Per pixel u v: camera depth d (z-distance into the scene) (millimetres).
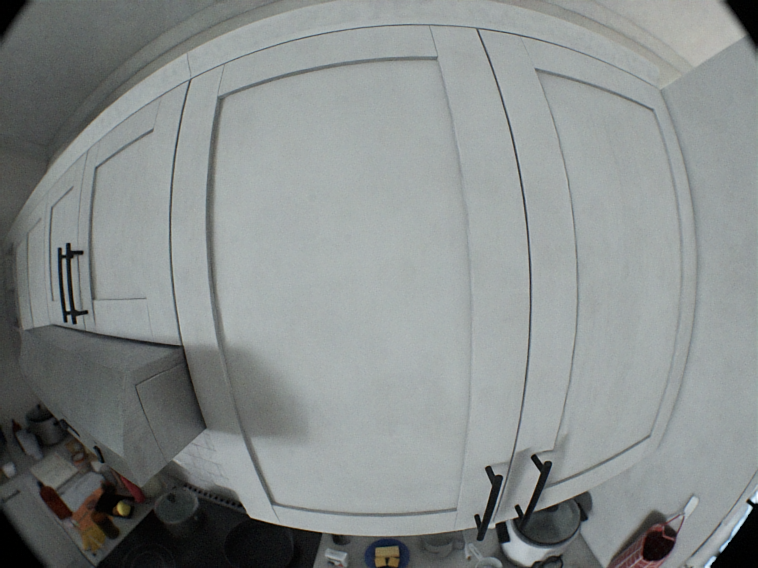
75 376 167
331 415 270
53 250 312
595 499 360
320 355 267
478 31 227
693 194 200
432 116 246
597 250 240
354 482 275
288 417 274
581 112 229
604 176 233
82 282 290
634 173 227
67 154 266
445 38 229
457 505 267
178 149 259
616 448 247
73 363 175
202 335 268
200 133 256
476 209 241
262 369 273
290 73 247
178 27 525
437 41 231
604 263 239
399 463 269
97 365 174
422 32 231
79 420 140
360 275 260
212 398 273
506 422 250
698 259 208
